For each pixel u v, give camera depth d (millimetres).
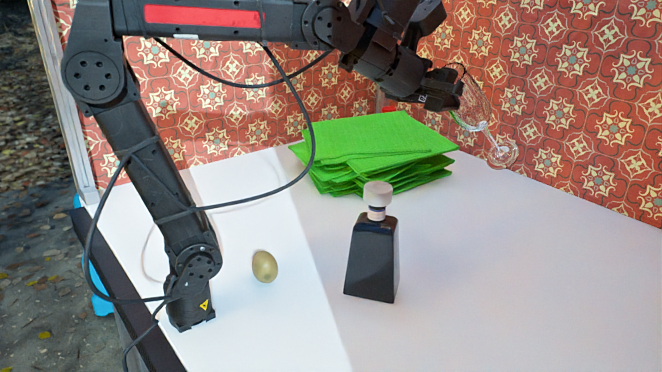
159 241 859
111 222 915
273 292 739
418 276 780
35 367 1685
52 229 2615
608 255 844
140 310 703
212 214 947
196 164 1149
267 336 656
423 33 630
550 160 1069
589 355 636
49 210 2949
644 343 658
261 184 1069
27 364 1700
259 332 662
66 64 465
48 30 852
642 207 942
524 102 1082
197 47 1046
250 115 1190
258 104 1192
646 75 877
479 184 1087
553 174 1073
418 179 1083
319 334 661
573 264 818
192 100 1084
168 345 643
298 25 544
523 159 1123
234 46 1097
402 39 635
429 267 803
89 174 978
